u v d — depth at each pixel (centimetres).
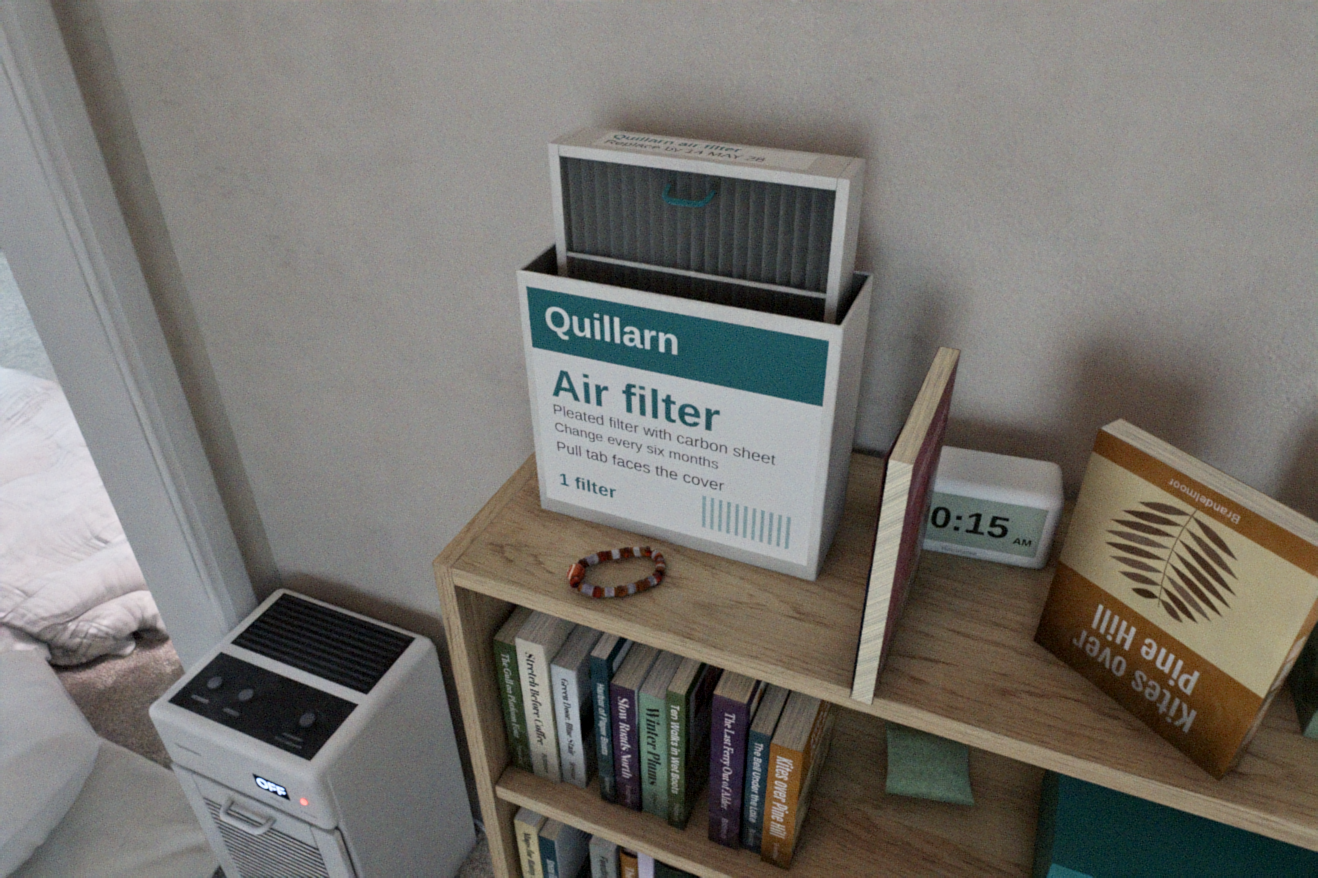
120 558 183.9
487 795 88.8
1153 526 53.9
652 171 62.5
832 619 67.0
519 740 86.8
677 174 61.5
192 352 114.9
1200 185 63.5
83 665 180.1
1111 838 70.7
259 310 108.9
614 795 85.4
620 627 67.7
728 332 61.5
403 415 108.5
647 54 74.2
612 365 66.9
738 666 64.8
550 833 92.5
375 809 117.0
